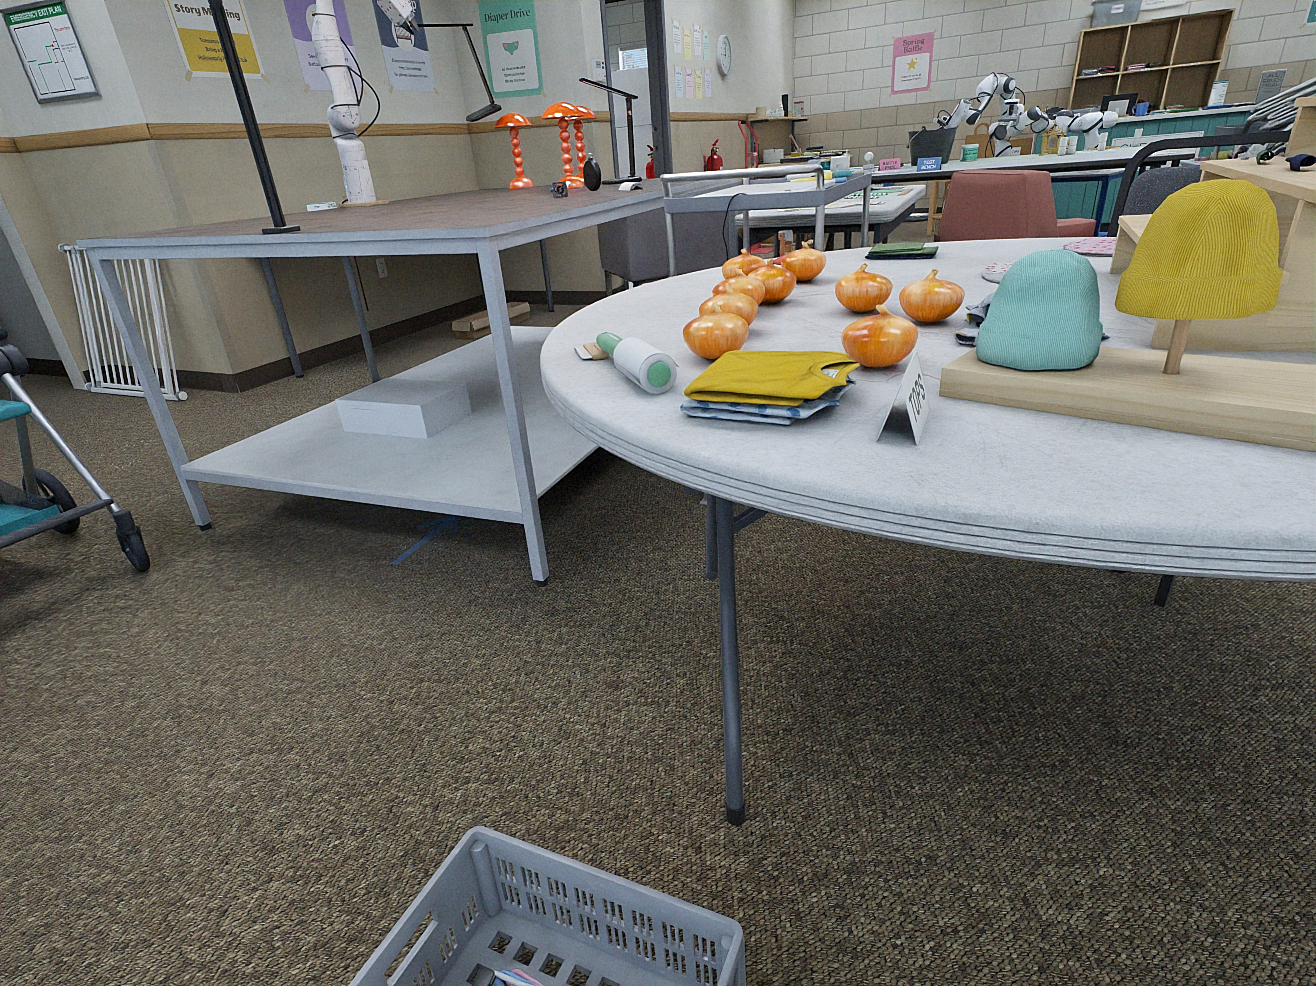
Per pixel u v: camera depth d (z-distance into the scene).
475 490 1.920
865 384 0.853
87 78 3.331
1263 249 0.619
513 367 1.650
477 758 1.364
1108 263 1.402
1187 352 0.868
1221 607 1.615
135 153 3.413
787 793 1.239
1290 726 1.302
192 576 2.083
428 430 2.310
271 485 2.124
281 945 1.068
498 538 2.152
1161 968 0.955
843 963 0.984
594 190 2.565
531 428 2.330
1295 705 1.345
